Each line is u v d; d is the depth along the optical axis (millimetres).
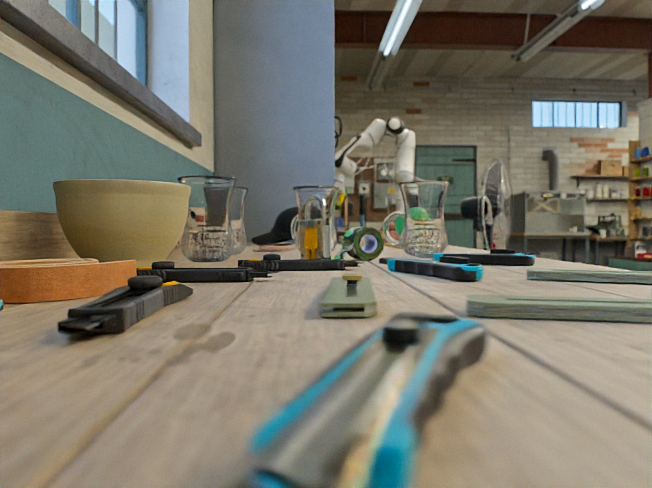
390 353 155
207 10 1717
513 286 435
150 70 1449
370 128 3125
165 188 564
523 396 154
